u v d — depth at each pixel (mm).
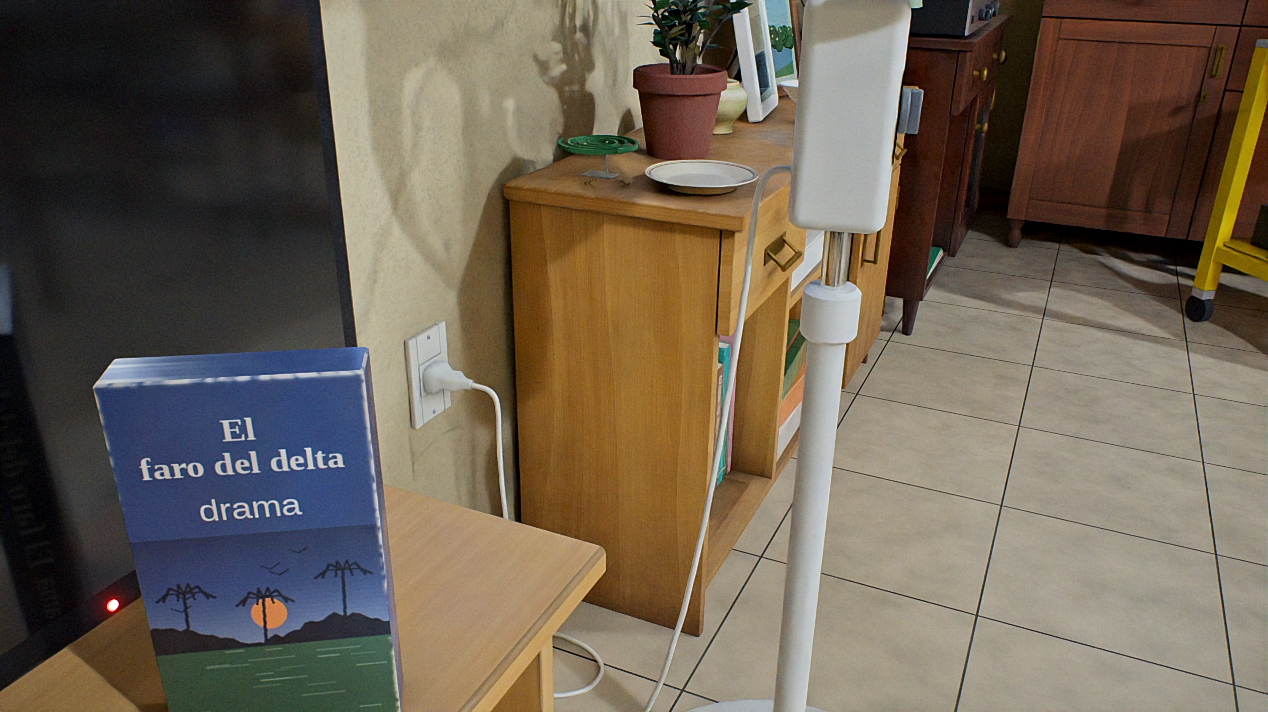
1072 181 2920
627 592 1404
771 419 1568
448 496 1275
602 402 1299
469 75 1146
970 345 2361
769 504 1700
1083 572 1532
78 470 456
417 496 684
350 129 978
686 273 1176
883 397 2093
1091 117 2836
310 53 541
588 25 1385
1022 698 1279
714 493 1564
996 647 1370
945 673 1320
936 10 2109
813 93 716
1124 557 1571
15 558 435
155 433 412
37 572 446
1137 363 2276
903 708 1260
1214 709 1266
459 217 1181
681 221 1137
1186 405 2078
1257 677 1322
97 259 445
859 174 732
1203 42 2650
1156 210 2853
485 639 549
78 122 424
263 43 510
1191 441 1931
